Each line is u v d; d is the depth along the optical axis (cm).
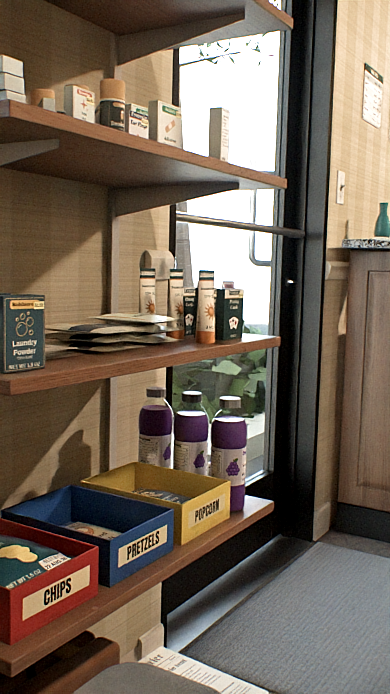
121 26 132.1
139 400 155.9
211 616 195.4
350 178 256.8
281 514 255.1
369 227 279.3
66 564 92.9
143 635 164.6
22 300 83.4
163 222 158.2
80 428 139.6
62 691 109.3
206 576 211.0
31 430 128.1
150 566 109.0
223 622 191.8
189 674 148.0
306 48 236.0
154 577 106.2
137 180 127.3
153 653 155.7
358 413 254.1
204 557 209.0
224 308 126.1
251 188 135.1
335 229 248.2
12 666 82.0
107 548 101.0
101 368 91.4
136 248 150.5
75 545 100.4
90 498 123.5
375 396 250.4
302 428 249.5
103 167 111.6
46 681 109.0
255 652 177.2
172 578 194.5
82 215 135.0
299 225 242.5
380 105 277.7
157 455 141.2
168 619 193.1
